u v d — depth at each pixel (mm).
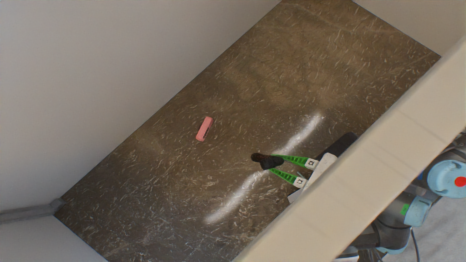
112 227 1045
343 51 1116
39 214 982
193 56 971
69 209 1059
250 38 1136
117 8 570
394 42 1115
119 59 697
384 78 1095
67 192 1069
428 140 184
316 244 177
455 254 1666
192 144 1081
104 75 703
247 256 177
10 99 551
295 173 1053
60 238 962
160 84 954
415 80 1090
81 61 610
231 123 1088
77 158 931
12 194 814
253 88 1106
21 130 639
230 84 1111
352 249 626
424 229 1691
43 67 550
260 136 1077
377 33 1123
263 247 178
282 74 1110
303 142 1069
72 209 1059
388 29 1124
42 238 900
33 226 923
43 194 952
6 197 804
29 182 831
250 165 1062
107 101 801
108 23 583
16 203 869
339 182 182
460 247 1671
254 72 1115
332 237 177
